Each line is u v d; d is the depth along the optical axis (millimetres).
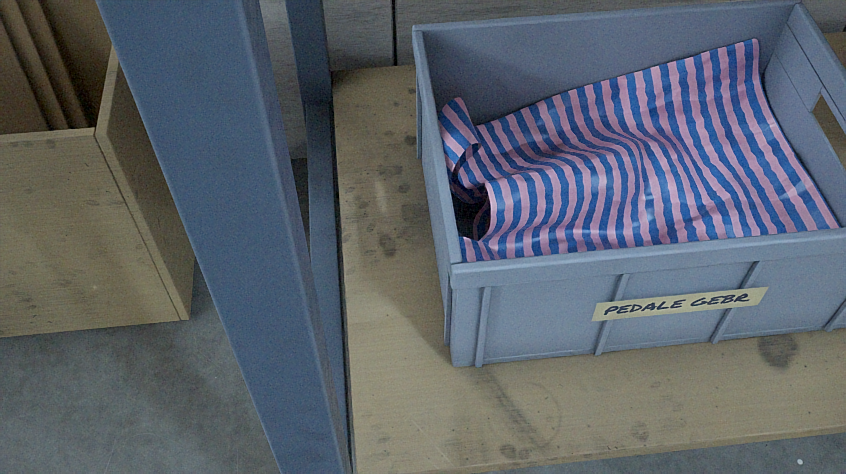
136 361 993
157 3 222
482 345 715
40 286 936
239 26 232
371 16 1003
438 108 878
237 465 913
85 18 936
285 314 357
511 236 815
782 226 804
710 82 870
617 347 759
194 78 245
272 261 324
